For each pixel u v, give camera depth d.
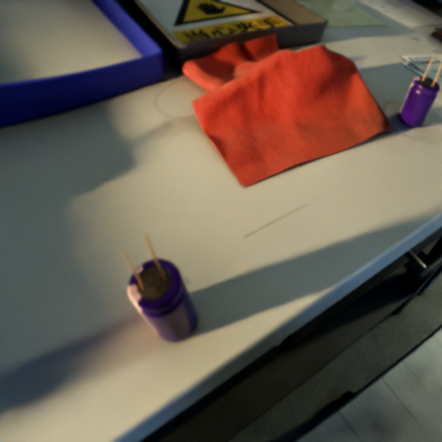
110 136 0.214
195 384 0.155
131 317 0.160
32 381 0.130
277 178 0.231
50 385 0.131
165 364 0.155
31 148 0.191
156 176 0.207
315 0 0.435
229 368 0.172
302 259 0.205
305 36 0.330
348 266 0.210
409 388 0.263
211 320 0.173
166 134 0.228
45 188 0.180
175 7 0.326
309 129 0.263
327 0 0.446
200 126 0.240
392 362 1.037
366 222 0.231
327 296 0.200
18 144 0.190
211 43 0.265
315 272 0.203
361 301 0.920
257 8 0.365
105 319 0.155
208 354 0.164
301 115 0.265
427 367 0.275
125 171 0.203
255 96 0.244
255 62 0.287
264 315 0.182
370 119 0.280
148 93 0.247
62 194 0.181
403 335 1.091
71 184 0.186
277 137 0.250
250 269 0.193
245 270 0.192
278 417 0.875
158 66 0.242
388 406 0.252
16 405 0.123
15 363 0.131
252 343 0.173
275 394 0.747
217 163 0.225
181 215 0.198
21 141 0.192
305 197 0.229
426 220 0.246
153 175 0.207
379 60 0.363
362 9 0.457
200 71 0.258
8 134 0.192
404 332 1.097
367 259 0.216
